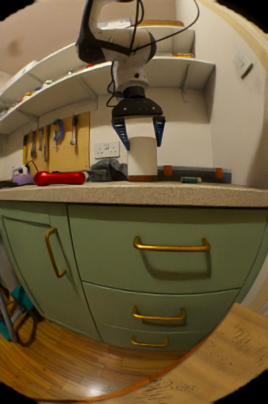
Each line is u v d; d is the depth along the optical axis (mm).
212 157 560
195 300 242
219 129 436
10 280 667
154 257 243
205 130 541
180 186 194
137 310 287
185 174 392
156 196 205
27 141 791
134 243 215
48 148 753
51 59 430
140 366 299
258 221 178
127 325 316
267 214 169
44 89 448
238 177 347
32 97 480
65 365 254
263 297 131
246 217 185
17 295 515
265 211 170
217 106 396
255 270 191
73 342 433
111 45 133
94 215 255
